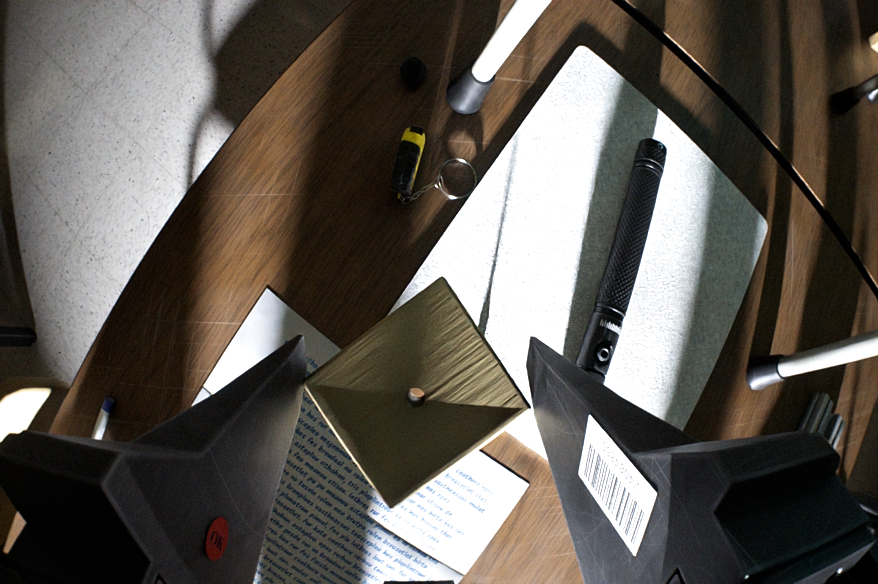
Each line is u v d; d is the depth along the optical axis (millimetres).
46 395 258
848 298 381
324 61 322
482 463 303
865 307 385
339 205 311
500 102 338
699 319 339
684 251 344
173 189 992
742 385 343
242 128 306
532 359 122
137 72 1007
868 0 493
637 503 69
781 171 381
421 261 314
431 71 333
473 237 318
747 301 353
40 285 900
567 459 98
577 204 334
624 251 309
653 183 318
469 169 327
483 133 333
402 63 330
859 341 228
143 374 275
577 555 91
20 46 946
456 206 323
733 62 389
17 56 942
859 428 366
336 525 283
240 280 294
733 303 347
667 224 344
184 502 60
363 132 319
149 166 988
